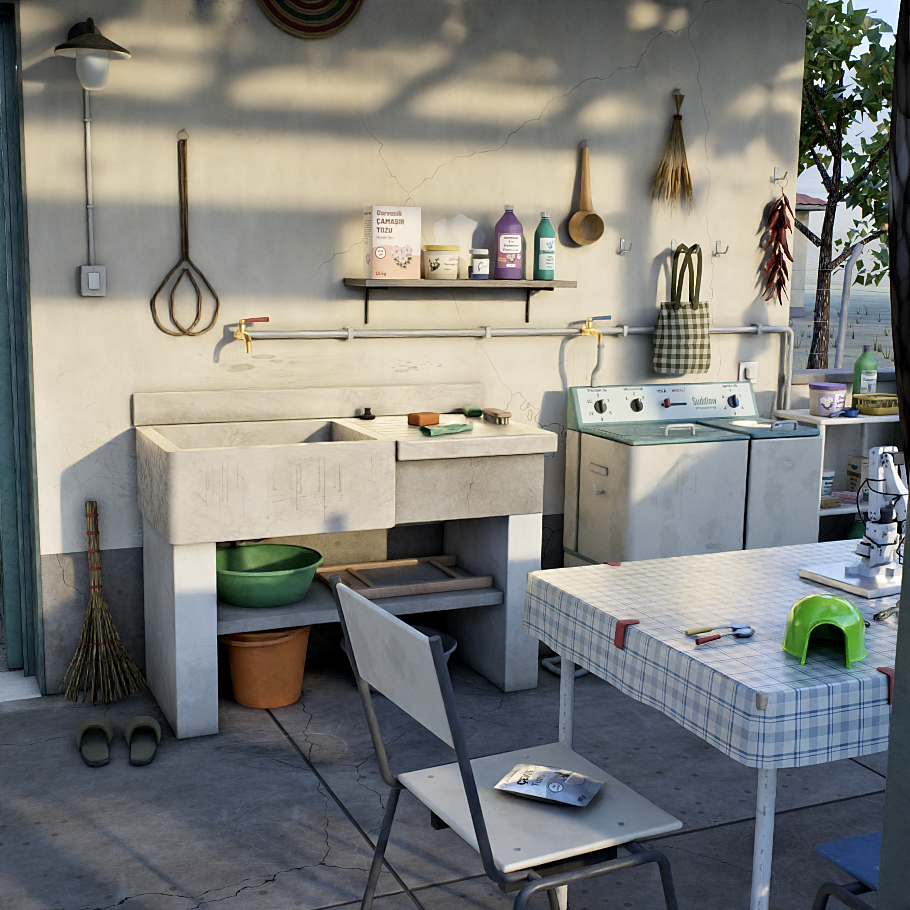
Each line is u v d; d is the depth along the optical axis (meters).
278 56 3.779
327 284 3.954
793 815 3.046
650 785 3.204
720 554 2.621
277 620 3.538
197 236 3.762
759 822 1.884
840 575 2.392
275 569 3.875
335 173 3.909
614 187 4.329
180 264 3.740
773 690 1.791
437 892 2.647
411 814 3.014
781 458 4.149
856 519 4.793
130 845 2.834
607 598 2.265
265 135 3.800
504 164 4.143
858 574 2.402
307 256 3.913
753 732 1.791
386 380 4.088
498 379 4.258
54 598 3.752
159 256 3.724
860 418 4.487
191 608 3.407
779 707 1.785
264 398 3.900
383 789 3.153
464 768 1.785
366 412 3.993
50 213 3.578
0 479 3.892
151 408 3.759
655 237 4.429
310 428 3.930
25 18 3.472
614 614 2.163
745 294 4.629
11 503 3.916
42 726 3.535
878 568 2.391
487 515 3.744
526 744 3.461
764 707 1.779
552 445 3.742
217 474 3.328
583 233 4.301
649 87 4.326
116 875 2.697
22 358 3.780
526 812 2.037
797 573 2.471
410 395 4.105
